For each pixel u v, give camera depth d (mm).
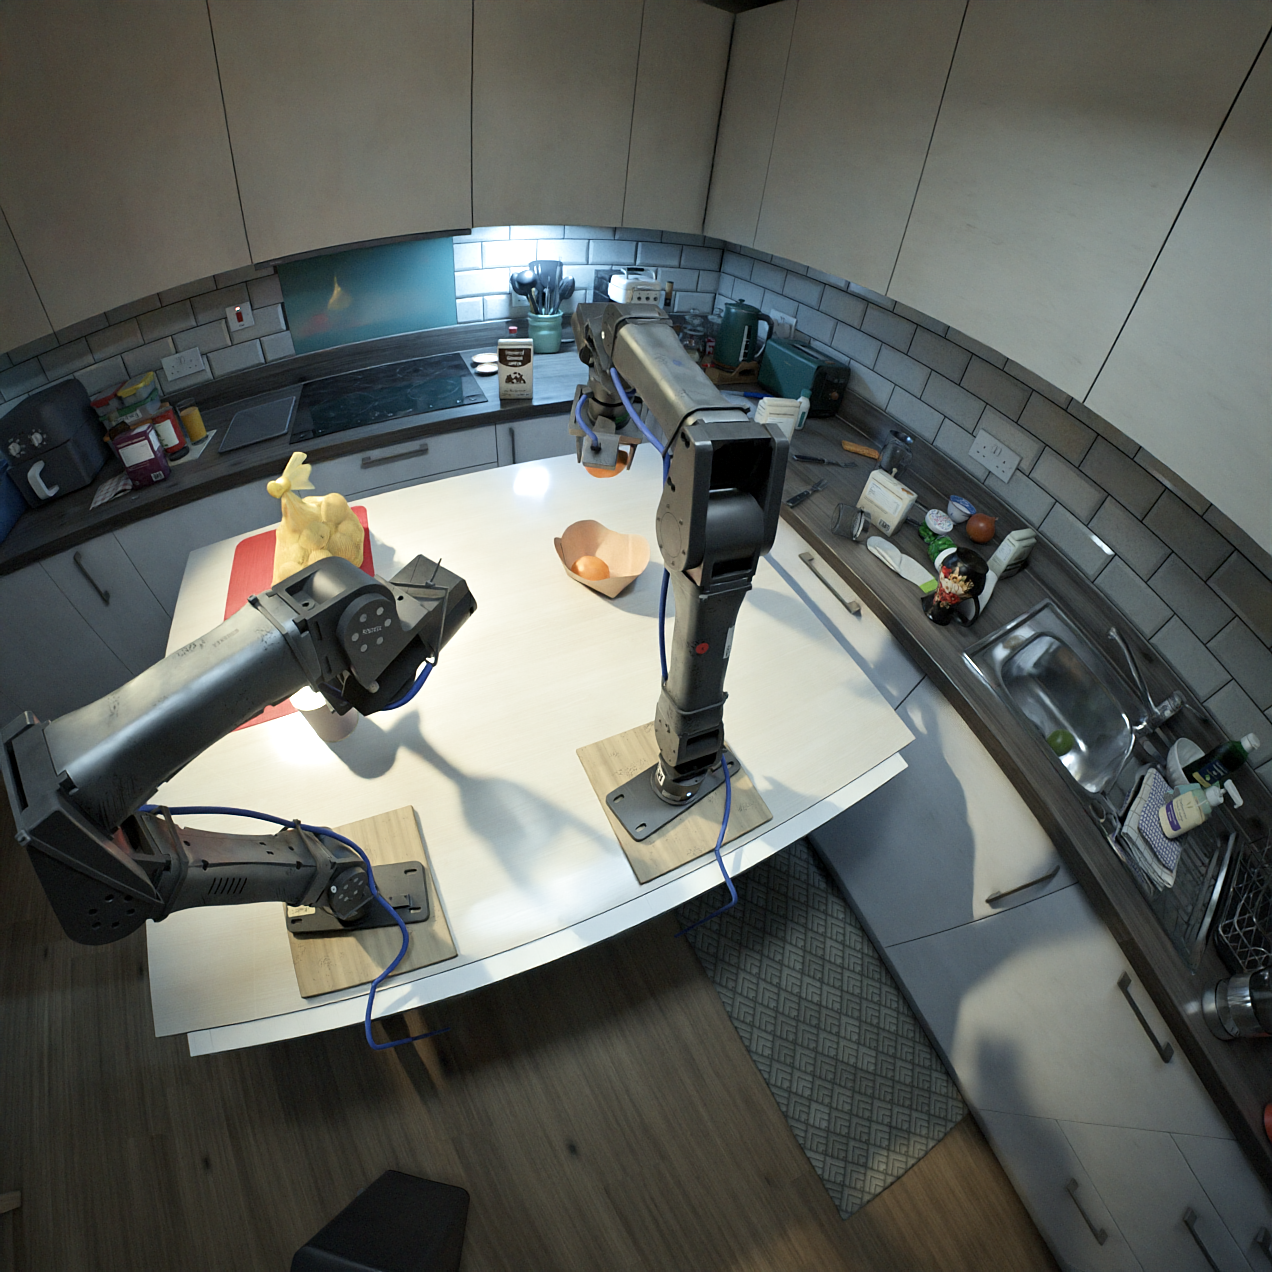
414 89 705
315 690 293
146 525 1005
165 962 396
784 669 807
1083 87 310
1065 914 593
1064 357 564
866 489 1054
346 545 795
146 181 569
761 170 971
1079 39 271
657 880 570
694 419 353
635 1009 1112
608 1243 670
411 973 463
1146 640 772
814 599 1115
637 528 1021
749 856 599
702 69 854
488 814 608
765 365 1514
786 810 641
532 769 656
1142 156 301
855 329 1322
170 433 1021
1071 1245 427
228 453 1108
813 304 1426
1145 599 756
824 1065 996
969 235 617
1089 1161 449
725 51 819
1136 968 436
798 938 1253
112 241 614
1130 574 782
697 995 1144
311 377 1436
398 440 1220
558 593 878
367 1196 583
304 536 739
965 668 800
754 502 392
